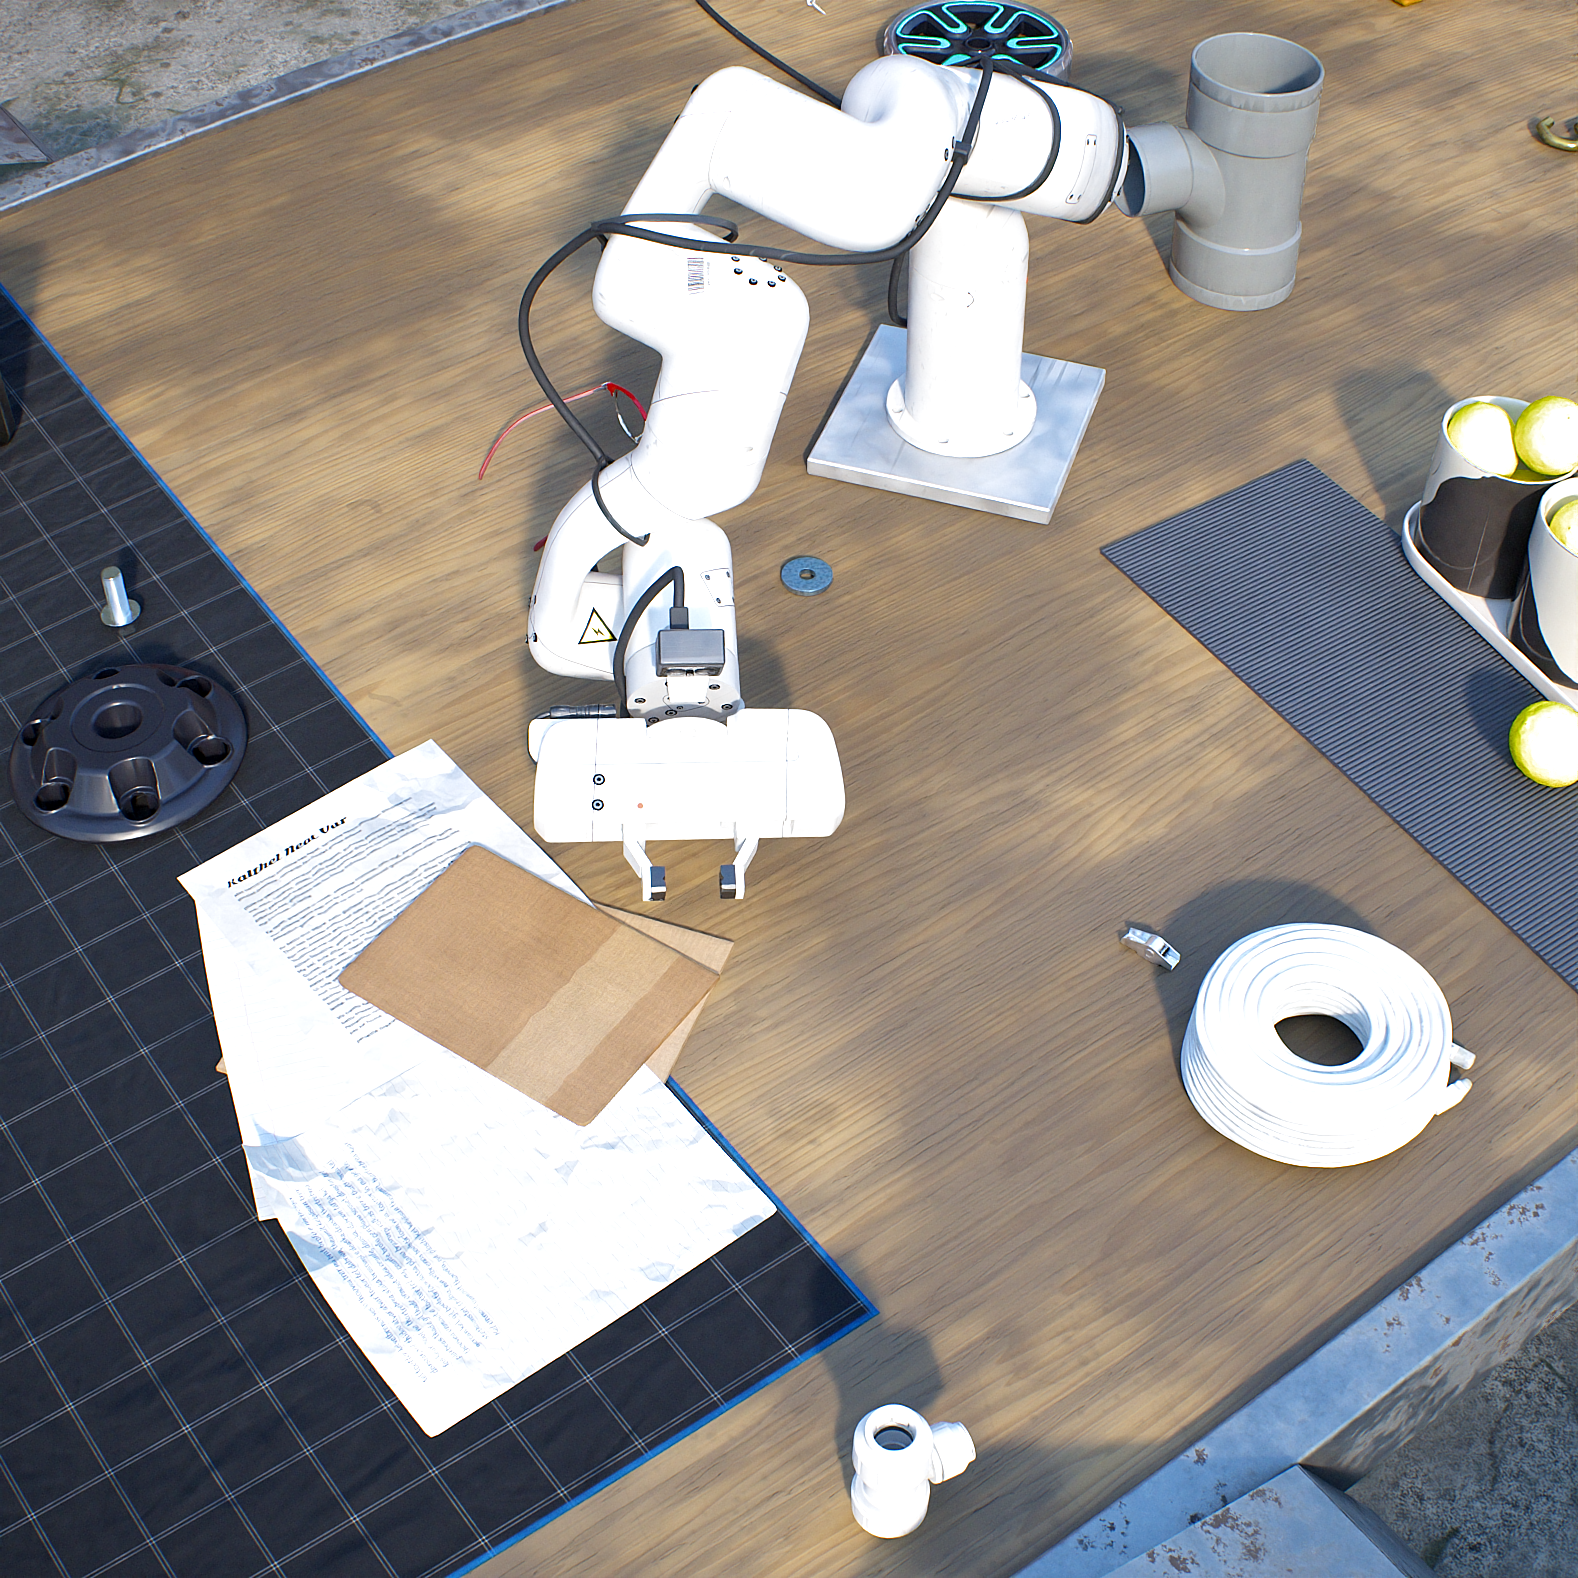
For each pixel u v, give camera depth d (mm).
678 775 1530
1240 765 1712
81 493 1925
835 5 2516
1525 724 1659
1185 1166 1470
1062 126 1612
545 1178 1456
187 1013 1547
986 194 1654
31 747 1688
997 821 1673
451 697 1756
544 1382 1361
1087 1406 1353
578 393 2016
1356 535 1887
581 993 1551
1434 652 1792
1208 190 2021
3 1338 1370
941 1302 1402
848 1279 1412
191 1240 1424
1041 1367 1371
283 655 1787
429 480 1934
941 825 1670
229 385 2029
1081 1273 1416
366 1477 1315
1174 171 1994
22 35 3580
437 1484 1313
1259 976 1502
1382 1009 1490
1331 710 1747
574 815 1511
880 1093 1509
